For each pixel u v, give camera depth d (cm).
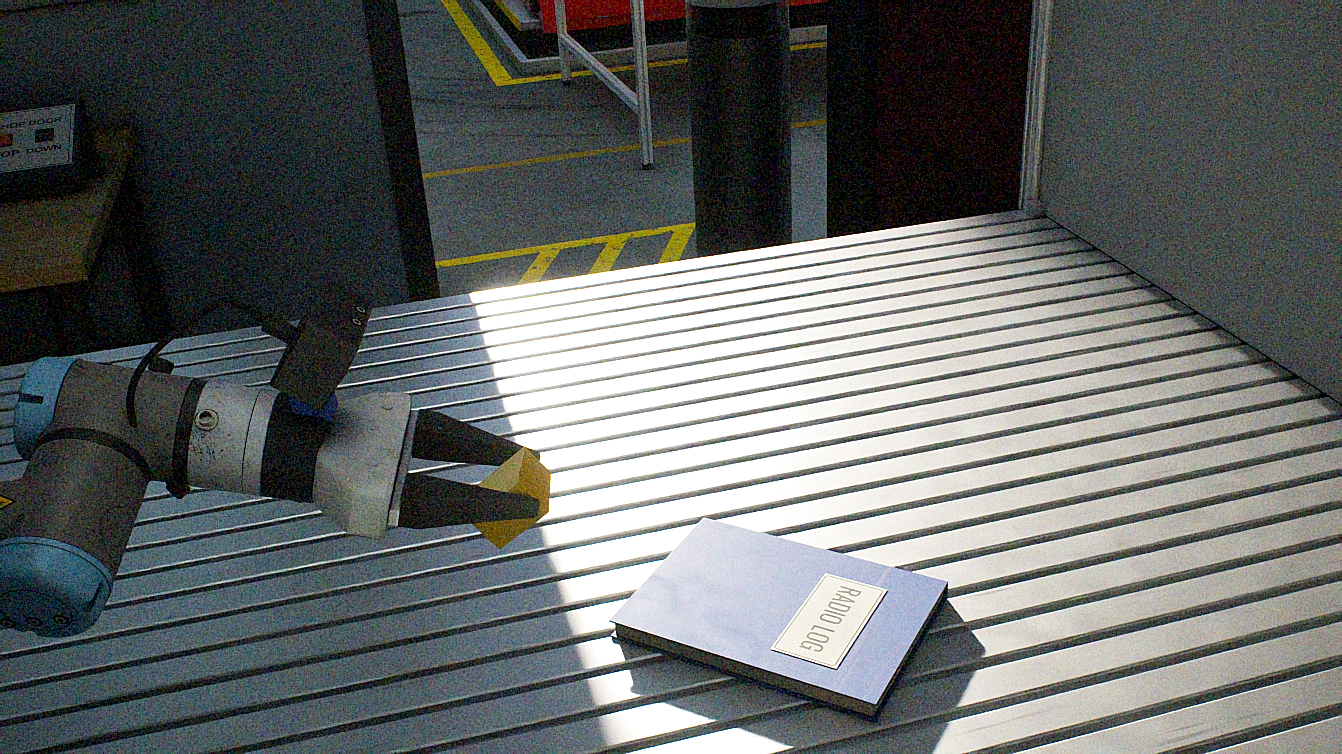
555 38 821.0
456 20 665.4
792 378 129.5
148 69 229.6
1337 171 114.4
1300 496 105.8
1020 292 146.3
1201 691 85.8
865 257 157.5
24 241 178.7
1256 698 84.9
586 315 146.3
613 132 467.6
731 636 91.3
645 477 114.5
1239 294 130.9
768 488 111.4
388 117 245.1
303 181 246.5
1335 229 115.9
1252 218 126.9
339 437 73.8
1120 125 146.4
